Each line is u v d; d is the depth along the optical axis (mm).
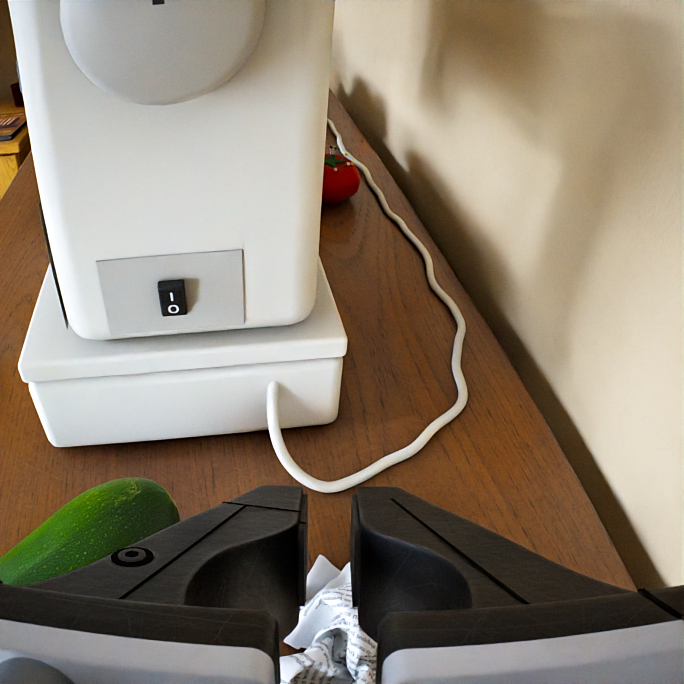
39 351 295
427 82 610
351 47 904
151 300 283
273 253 283
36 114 213
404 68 675
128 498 260
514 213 465
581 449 397
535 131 415
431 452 366
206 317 297
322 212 597
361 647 237
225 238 272
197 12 175
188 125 232
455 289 507
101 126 223
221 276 283
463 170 551
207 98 226
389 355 434
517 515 332
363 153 730
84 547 241
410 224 591
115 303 280
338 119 829
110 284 272
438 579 84
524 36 405
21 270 487
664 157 285
